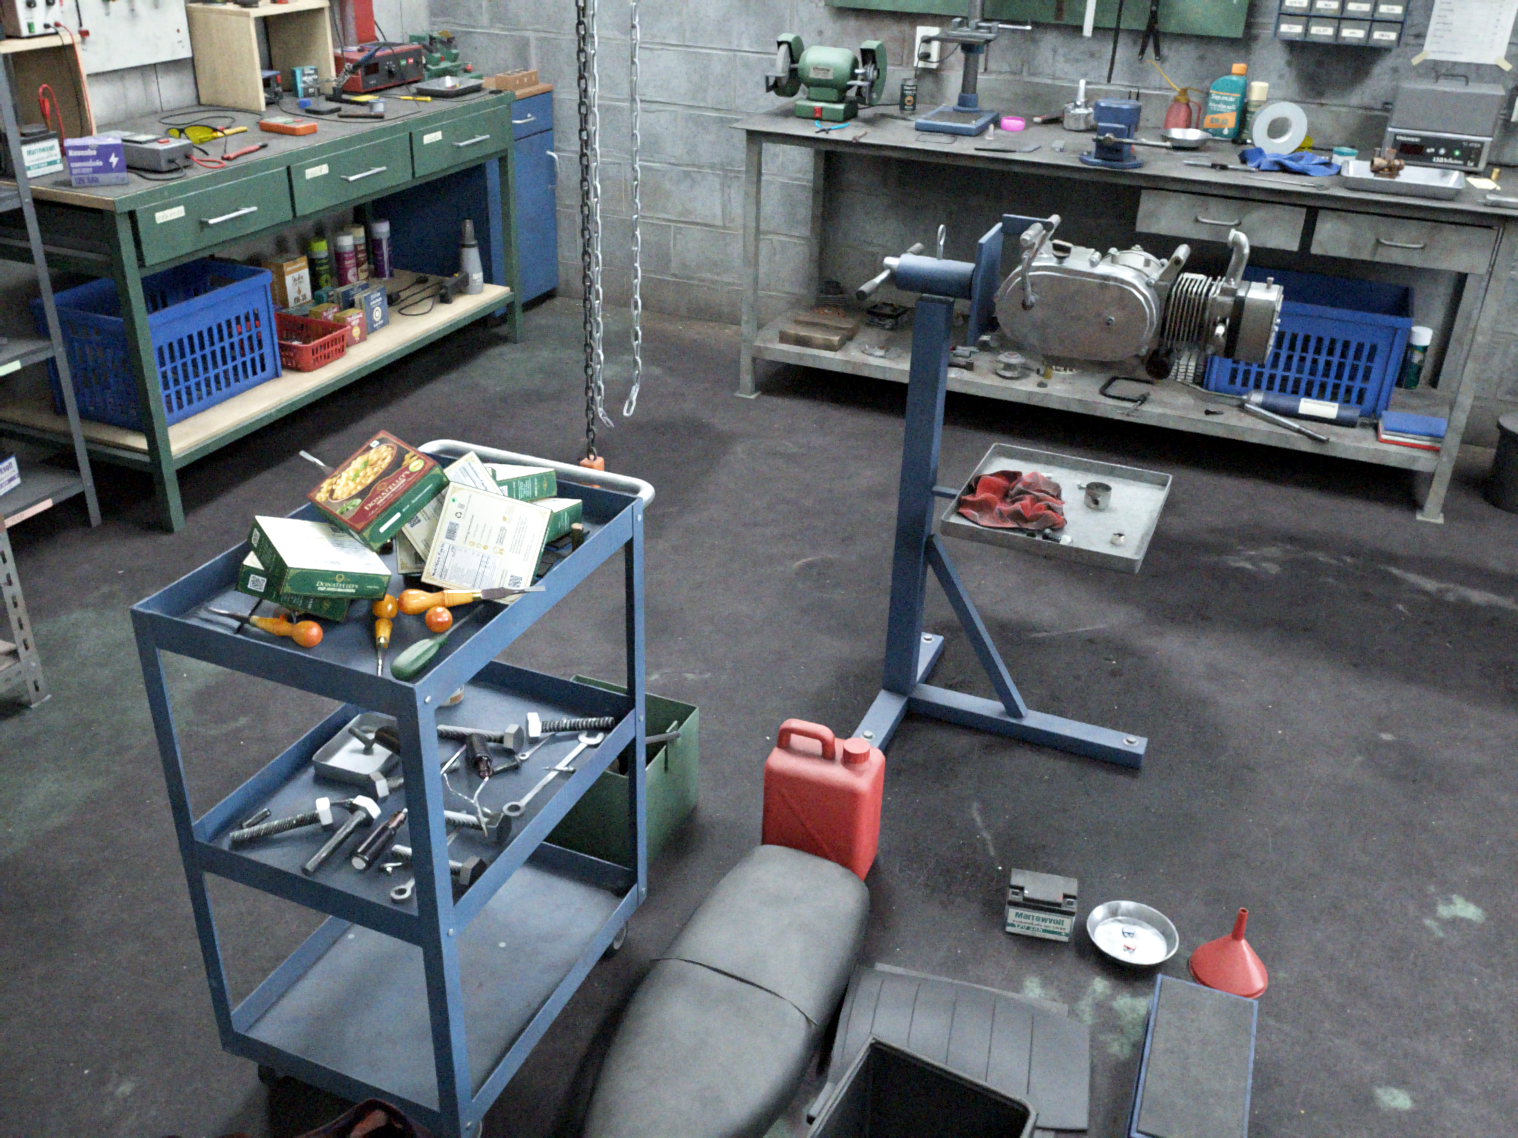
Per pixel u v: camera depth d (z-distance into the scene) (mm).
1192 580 3516
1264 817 2669
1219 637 3268
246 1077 2049
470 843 1860
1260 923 2407
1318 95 4121
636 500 1927
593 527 1952
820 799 2368
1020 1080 2041
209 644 1603
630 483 2007
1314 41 3925
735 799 2669
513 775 1995
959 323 4671
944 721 2925
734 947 2137
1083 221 4544
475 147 4424
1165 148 3669
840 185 4817
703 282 5185
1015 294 2396
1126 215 4486
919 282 2533
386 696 1523
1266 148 3976
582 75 1968
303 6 4181
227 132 3789
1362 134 4116
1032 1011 2179
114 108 3927
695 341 5027
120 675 2985
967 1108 1775
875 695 3005
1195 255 4453
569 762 1996
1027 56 4397
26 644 2851
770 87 4274
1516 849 2606
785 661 3116
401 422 4275
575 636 3184
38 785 2643
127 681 2966
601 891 2281
